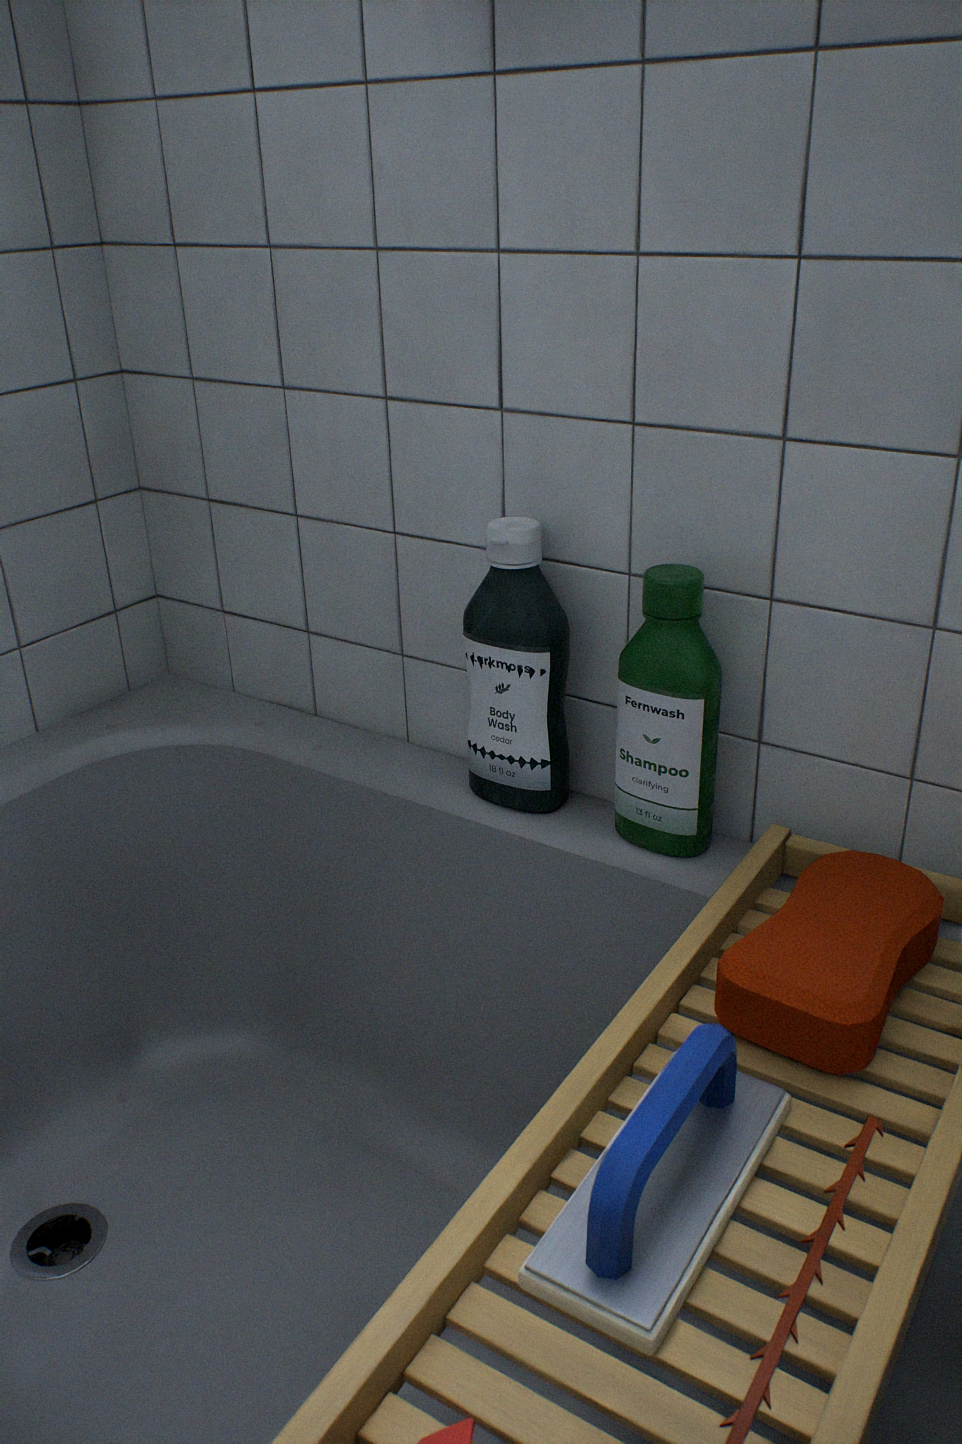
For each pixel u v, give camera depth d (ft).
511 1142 3.325
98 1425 2.709
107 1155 3.450
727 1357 1.627
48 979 3.453
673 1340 1.653
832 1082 2.102
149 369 3.513
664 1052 2.183
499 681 2.937
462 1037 3.345
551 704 2.935
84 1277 3.072
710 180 2.384
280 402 3.269
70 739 3.537
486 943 3.208
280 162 2.963
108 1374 2.823
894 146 2.174
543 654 2.857
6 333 3.240
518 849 3.066
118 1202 3.292
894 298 2.273
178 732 3.588
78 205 3.335
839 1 2.136
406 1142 3.456
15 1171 3.367
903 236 2.223
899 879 2.386
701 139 2.364
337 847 3.442
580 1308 1.668
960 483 2.333
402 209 2.815
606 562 2.866
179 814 3.647
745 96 2.287
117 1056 3.677
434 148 2.707
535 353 2.759
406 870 3.309
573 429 2.779
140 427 3.633
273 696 3.758
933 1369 2.723
